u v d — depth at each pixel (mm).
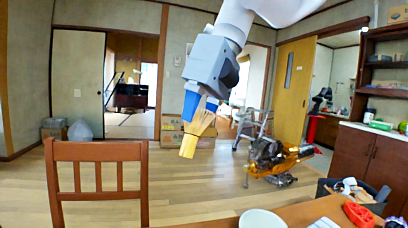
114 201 1263
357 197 831
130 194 603
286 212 428
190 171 1930
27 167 1441
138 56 5687
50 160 499
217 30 299
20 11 1431
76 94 2348
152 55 5855
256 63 3868
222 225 370
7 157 1436
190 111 280
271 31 3097
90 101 2431
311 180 1931
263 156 1639
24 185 1177
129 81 5246
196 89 265
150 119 4465
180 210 1276
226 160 2343
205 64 263
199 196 1484
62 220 528
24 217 881
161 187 1553
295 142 2533
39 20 1766
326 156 2829
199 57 271
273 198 1539
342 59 3454
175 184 1633
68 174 1500
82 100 2391
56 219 505
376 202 787
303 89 2428
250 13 305
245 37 313
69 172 1537
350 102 3271
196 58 273
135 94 5408
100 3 2201
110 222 1046
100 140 2534
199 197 1470
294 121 2581
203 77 261
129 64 5679
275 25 295
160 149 2488
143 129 3445
